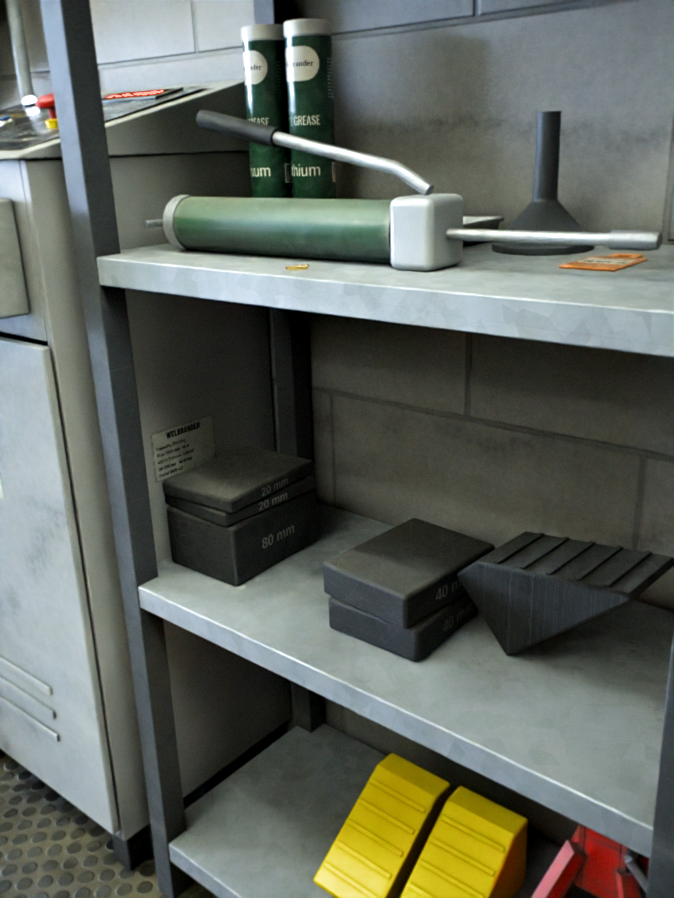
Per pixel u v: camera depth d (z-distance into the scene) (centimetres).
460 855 107.6
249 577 107.2
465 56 95.8
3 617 127.4
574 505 102.6
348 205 79.7
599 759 75.0
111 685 117.5
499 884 105.7
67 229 99.1
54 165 96.4
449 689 85.0
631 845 69.4
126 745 121.8
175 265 85.5
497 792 124.0
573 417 99.5
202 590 105.5
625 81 85.7
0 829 138.2
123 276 91.3
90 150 90.5
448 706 82.5
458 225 76.7
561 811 73.0
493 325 64.1
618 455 97.2
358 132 107.6
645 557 84.8
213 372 120.4
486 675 87.0
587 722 79.7
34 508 111.8
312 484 113.1
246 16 113.9
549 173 83.5
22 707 132.0
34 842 135.4
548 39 89.4
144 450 113.8
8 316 99.4
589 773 73.5
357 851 113.0
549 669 87.7
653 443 94.2
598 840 89.8
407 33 99.5
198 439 120.7
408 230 74.6
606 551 87.8
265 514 107.4
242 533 104.6
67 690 120.5
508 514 109.1
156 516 117.6
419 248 74.5
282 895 111.9
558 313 60.4
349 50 105.2
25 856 132.8
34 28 143.1
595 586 80.5
